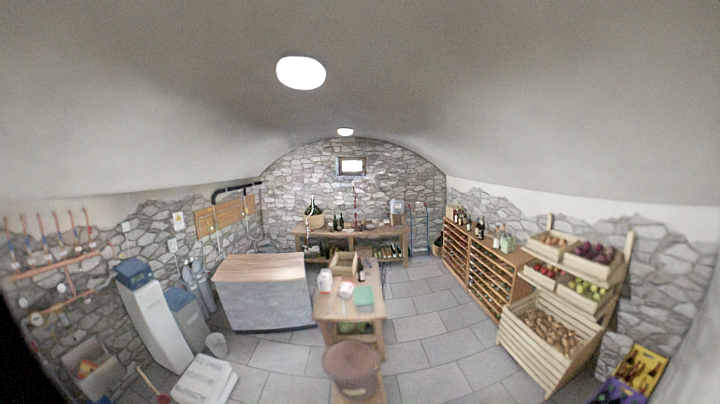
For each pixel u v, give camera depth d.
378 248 3.368
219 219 1.751
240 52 0.550
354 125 2.357
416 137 2.405
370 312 1.104
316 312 1.012
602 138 0.638
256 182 2.884
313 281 2.268
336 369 0.587
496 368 0.786
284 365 0.720
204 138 1.119
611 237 0.773
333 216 3.321
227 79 0.693
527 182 1.644
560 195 1.325
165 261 0.703
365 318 1.032
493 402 0.448
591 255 0.774
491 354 0.967
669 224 0.388
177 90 0.540
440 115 1.324
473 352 1.041
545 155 1.114
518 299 1.299
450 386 0.689
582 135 0.722
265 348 0.832
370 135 3.271
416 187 3.759
